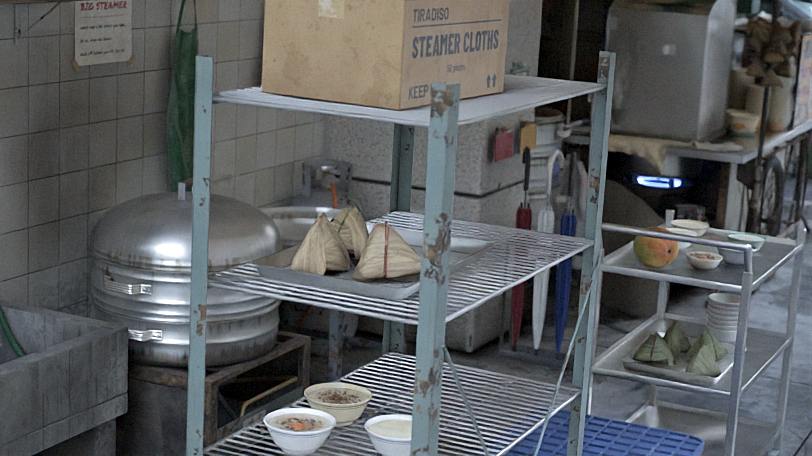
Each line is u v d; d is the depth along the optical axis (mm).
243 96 2364
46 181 4757
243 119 5762
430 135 2167
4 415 3928
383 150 6248
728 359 4579
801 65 7819
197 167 2359
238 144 5755
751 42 6804
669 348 4561
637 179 7541
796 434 5444
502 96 2531
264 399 5100
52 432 4122
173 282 4492
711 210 7634
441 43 2360
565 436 3937
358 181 6333
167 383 4527
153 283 4501
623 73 7130
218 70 5556
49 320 4439
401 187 3037
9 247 4642
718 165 7579
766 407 5731
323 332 5885
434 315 2214
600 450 3848
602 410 5590
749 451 4690
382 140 6243
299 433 2451
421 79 2324
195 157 2358
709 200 7630
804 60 7870
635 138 7089
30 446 4044
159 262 4483
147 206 4638
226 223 4583
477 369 3018
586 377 2912
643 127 7130
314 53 2337
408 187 3030
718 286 4164
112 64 4977
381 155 6257
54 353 4085
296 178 6199
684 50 6979
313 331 5905
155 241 4492
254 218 4686
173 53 5282
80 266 4977
